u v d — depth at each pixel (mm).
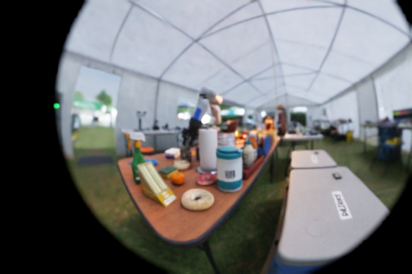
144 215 134
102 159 1006
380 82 1448
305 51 2834
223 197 311
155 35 1576
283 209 573
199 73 3297
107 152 1366
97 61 1028
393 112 959
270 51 3487
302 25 1917
